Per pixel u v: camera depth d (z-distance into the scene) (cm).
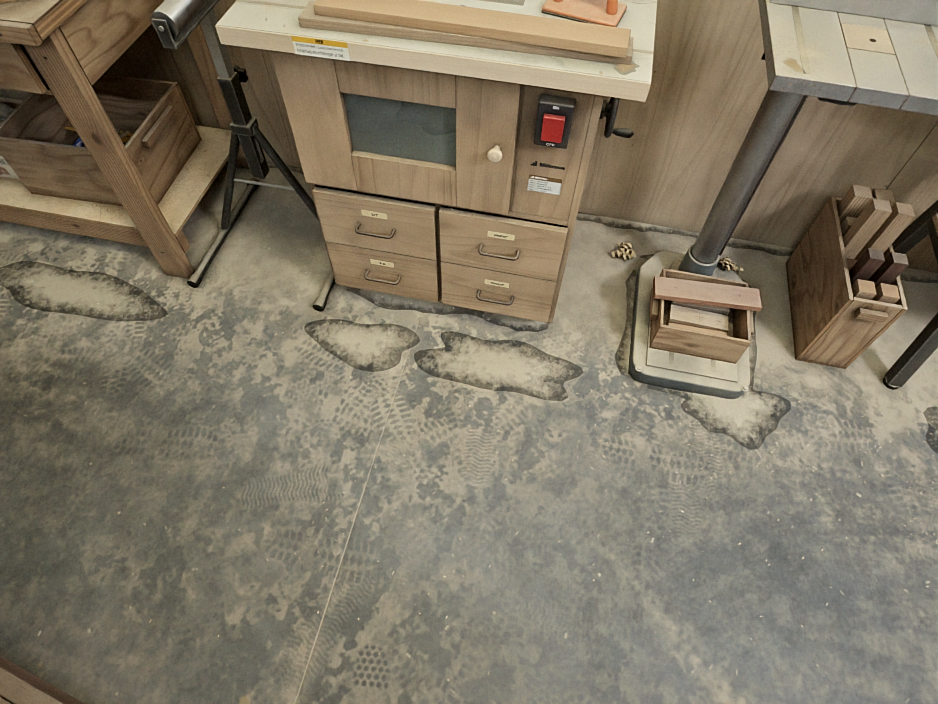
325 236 162.6
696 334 163.4
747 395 171.4
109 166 155.4
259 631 136.4
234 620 137.6
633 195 199.3
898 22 101.8
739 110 166.4
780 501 154.5
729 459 160.9
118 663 132.2
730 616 139.2
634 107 172.8
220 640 135.2
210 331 181.9
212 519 150.4
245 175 220.4
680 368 169.5
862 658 134.3
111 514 150.7
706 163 182.9
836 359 174.2
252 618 137.9
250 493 154.3
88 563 144.0
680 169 186.8
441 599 140.7
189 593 140.7
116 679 130.5
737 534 149.8
